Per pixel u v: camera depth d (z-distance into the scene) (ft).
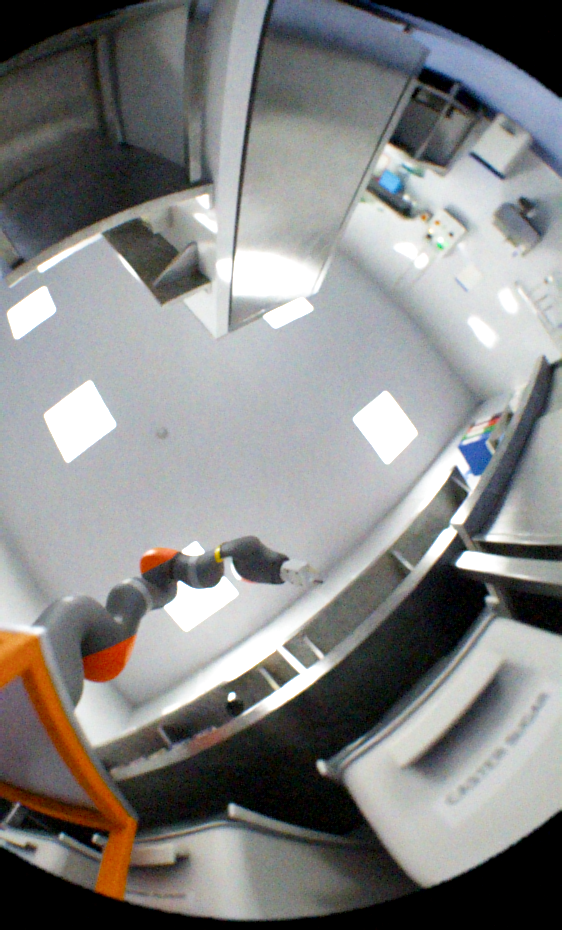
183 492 6.769
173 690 5.289
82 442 6.609
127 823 0.339
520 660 0.492
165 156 1.901
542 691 0.325
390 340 8.853
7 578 4.710
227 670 5.115
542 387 1.982
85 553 6.035
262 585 6.569
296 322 8.348
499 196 3.397
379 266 8.842
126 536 6.316
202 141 1.450
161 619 5.998
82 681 1.019
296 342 8.170
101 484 6.474
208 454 7.059
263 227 2.759
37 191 1.608
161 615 6.023
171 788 0.819
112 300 7.598
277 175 2.015
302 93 1.008
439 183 4.509
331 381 8.055
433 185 4.711
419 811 0.229
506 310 5.760
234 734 1.001
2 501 5.834
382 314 9.106
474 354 7.880
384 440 7.937
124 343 7.349
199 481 6.885
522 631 0.586
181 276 3.320
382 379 8.398
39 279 7.406
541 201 2.457
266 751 0.989
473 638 0.731
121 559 6.172
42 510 6.039
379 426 8.008
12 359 6.673
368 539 6.923
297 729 1.048
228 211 2.243
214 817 0.764
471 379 8.632
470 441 4.787
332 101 1.141
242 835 0.366
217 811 0.790
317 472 7.393
